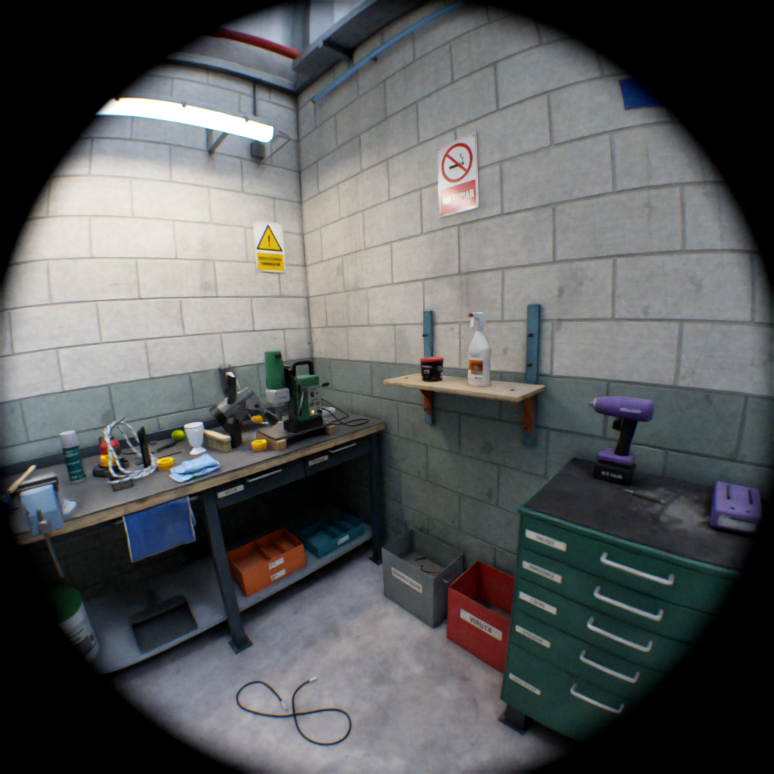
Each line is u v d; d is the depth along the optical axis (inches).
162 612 57.56
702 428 37.11
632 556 28.68
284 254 84.64
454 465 65.44
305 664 55.64
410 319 67.05
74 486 47.22
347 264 77.45
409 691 50.33
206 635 61.02
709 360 35.60
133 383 65.15
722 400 35.16
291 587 74.71
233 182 73.57
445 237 58.33
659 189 35.79
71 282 55.36
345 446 69.87
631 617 29.17
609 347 43.52
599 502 35.89
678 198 34.56
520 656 39.06
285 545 74.28
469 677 52.05
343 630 62.97
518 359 52.95
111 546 64.28
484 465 60.64
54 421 55.87
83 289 56.97
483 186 51.72
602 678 31.69
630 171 37.55
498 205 50.66
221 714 45.57
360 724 45.18
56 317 54.39
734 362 33.68
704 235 33.51
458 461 64.60
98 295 58.92
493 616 51.69
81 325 57.55
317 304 88.32
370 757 40.14
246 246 78.02
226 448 61.55
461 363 60.46
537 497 38.06
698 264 34.66
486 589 63.56
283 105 78.50
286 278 86.01
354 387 83.25
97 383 60.59
